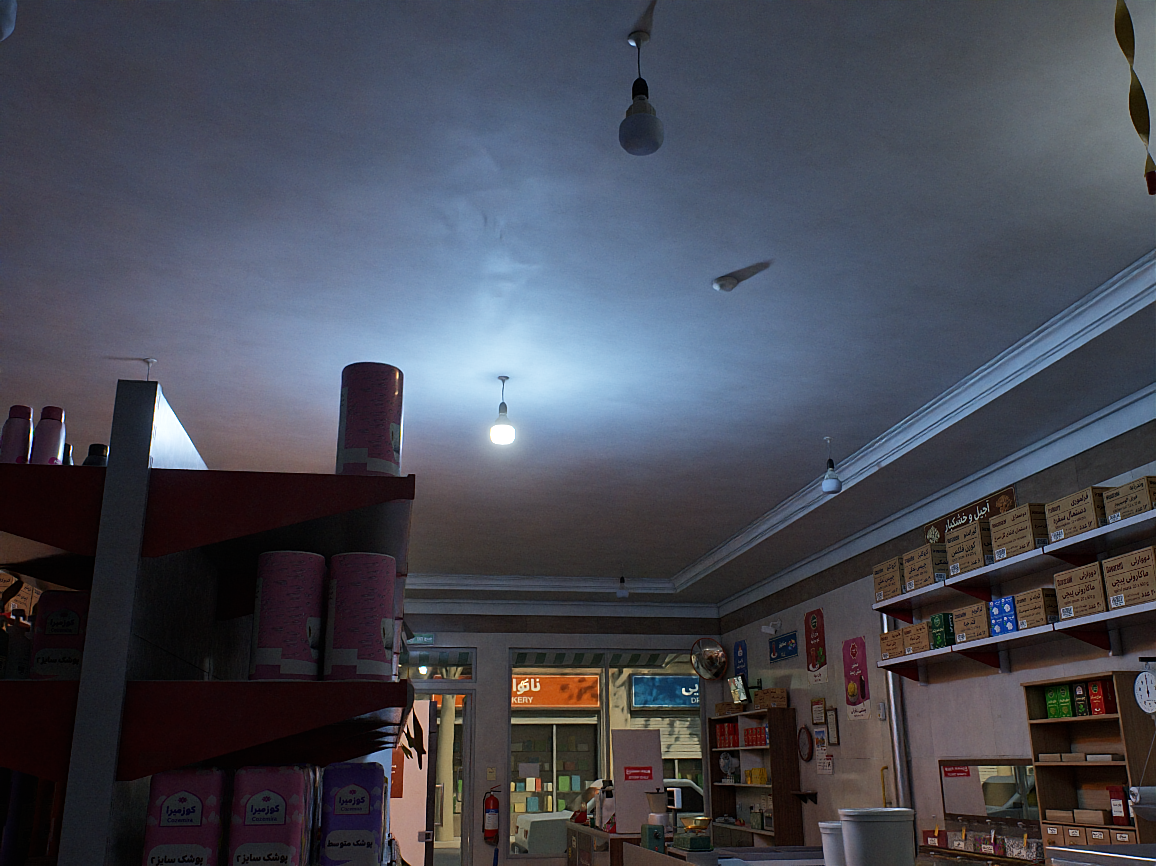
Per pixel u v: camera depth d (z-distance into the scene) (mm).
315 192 3810
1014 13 2930
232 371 5515
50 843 2455
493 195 3839
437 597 11945
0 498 1616
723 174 3716
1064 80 3219
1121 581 5103
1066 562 5952
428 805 7771
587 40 3024
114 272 4408
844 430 6573
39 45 3026
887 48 3069
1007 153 3602
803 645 9951
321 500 1694
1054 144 3552
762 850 8504
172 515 1650
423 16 2922
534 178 3731
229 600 2332
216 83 3200
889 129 3460
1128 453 5604
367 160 3612
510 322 4936
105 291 4582
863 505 7867
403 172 3686
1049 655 6207
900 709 7910
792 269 4432
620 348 5254
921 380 5727
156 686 1576
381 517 1858
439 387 5772
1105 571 5226
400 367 5479
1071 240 4206
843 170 3697
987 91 3269
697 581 11049
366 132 3453
